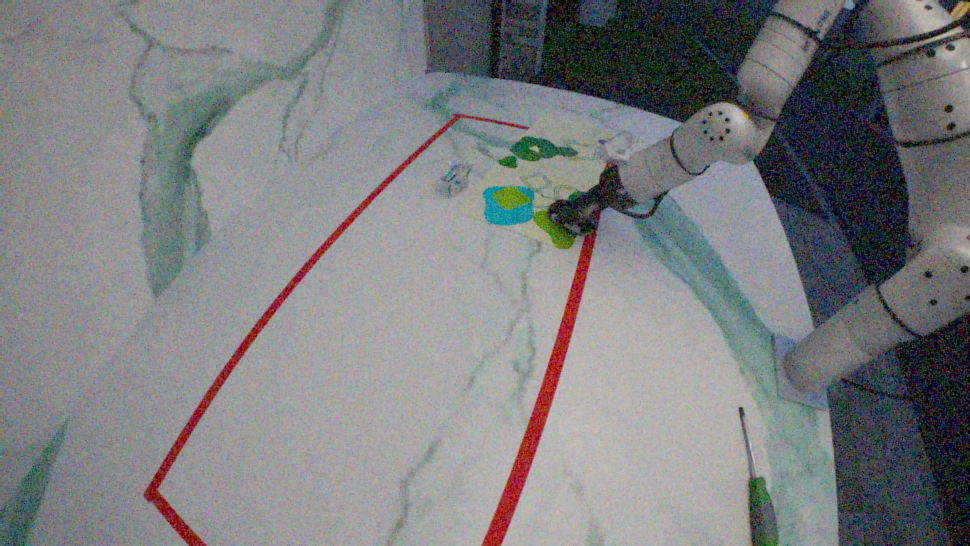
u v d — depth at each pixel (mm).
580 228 585
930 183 177
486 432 383
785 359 420
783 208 2119
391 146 795
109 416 325
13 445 214
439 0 1325
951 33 107
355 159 759
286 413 381
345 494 325
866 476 846
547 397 412
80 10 197
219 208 588
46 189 239
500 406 404
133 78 310
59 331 290
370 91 938
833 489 286
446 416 394
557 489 339
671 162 377
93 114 273
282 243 577
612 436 377
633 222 630
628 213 430
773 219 676
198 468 312
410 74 1098
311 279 524
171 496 279
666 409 396
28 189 216
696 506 310
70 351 310
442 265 548
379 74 941
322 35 662
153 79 344
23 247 224
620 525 307
